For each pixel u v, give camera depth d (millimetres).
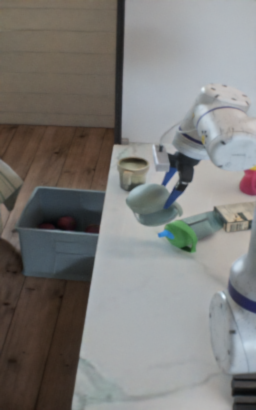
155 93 1991
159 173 1949
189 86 1970
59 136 3714
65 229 2797
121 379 1274
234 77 1943
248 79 1944
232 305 1012
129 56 1914
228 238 1681
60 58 3549
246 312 988
